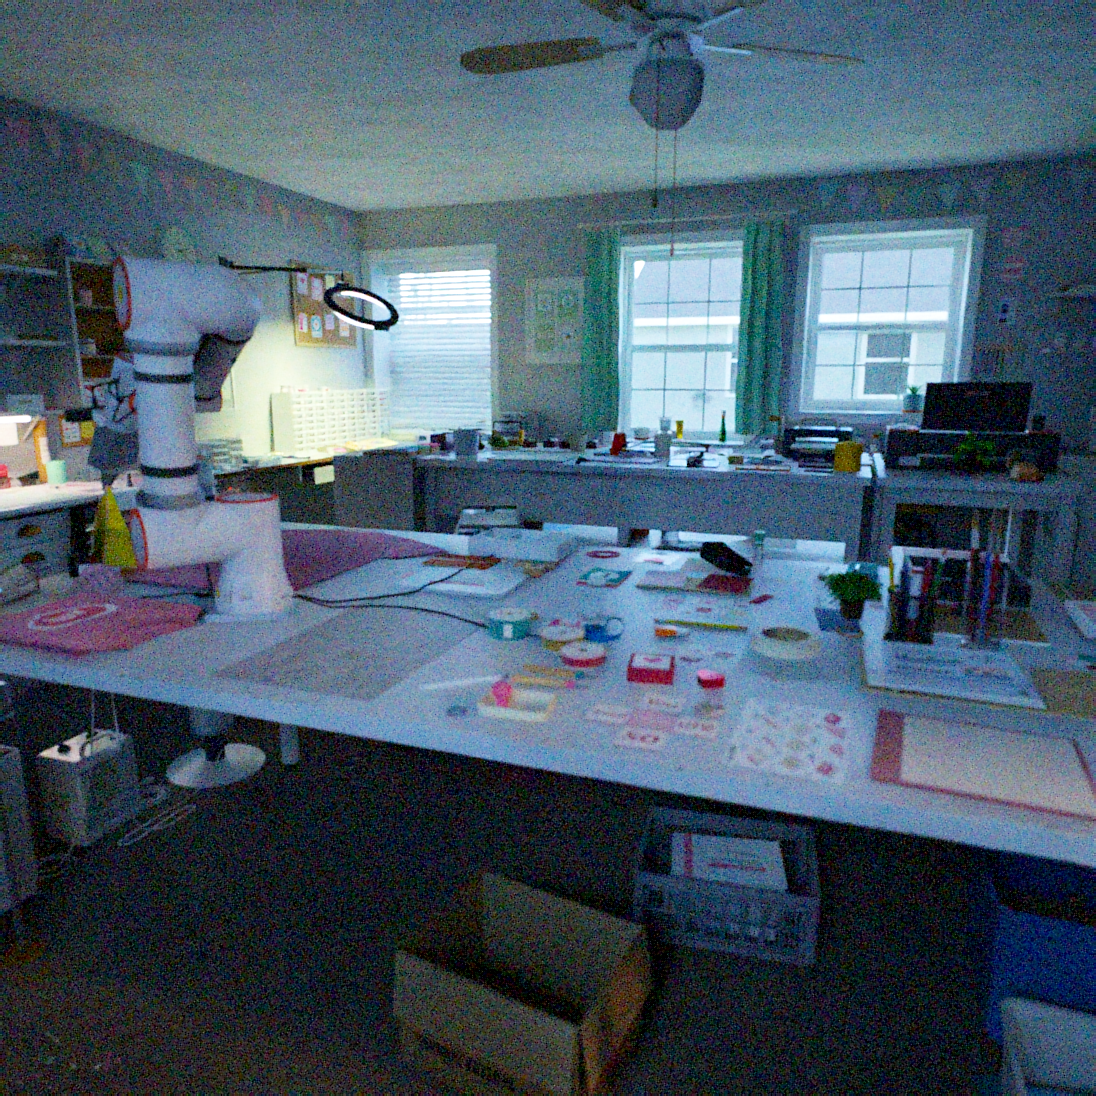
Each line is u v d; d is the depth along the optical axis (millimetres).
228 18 2765
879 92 3489
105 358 4105
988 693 1149
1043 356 4755
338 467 3594
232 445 4802
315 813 2385
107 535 1821
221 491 4485
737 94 3515
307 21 2788
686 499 3119
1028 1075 1420
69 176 3864
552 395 5848
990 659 1285
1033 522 4525
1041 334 4737
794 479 2927
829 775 956
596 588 1788
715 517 3094
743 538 3842
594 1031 1340
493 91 3480
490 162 4653
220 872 2103
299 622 1542
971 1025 1611
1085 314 4643
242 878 2078
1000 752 1006
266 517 1545
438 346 6325
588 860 2156
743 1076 1494
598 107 3688
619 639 1434
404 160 4610
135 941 1848
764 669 1299
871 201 4904
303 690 1209
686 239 5304
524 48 2414
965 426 2974
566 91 3479
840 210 4972
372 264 6166
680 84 2264
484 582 1798
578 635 1386
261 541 1545
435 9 2696
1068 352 4708
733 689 1217
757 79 3335
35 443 3754
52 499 3282
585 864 2139
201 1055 1539
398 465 3487
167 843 2233
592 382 5629
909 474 2903
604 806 2425
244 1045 1562
